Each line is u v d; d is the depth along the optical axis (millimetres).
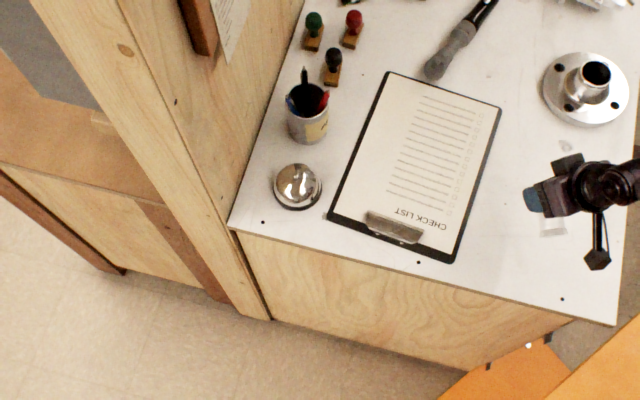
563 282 1010
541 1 1219
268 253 1182
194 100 743
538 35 1189
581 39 1187
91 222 1407
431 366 1844
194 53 705
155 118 711
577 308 994
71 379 1814
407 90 1134
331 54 1084
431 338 1524
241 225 1037
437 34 1186
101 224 1399
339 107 1124
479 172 1077
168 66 641
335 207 1047
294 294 1468
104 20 546
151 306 1897
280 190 1022
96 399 1794
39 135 1093
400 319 1416
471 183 1068
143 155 833
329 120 1114
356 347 1861
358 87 1140
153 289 1916
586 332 1888
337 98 1131
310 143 1087
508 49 1176
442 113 1118
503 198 1063
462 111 1120
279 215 1045
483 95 1138
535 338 1294
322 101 1000
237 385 1815
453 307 1192
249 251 1206
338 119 1115
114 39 572
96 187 1069
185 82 699
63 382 1810
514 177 1078
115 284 1920
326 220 1043
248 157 1081
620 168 737
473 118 1115
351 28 1144
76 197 1240
